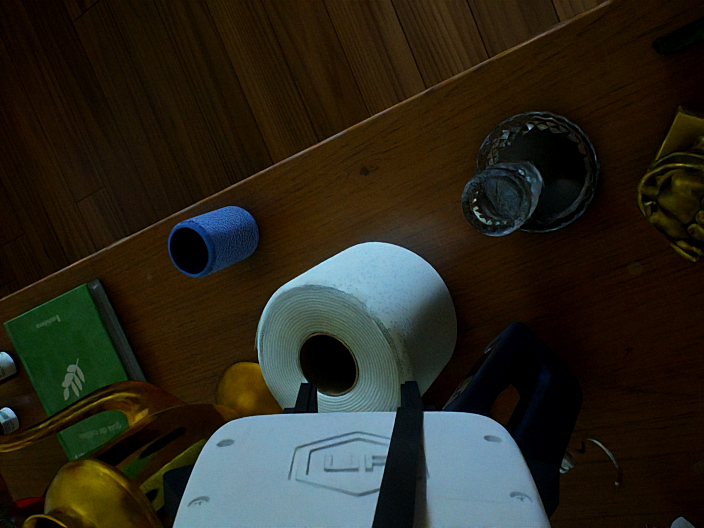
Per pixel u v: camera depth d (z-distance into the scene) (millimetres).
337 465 182
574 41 377
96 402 462
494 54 1288
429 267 450
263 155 1607
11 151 2043
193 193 1744
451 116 423
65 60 1831
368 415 218
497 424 211
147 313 607
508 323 443
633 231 390
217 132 1653
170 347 604
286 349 418
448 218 443
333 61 1452
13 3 1866
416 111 433
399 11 1353
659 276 390
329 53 1452
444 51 1332
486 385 355
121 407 479
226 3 1540
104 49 1753
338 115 1482
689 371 397
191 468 232
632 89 370
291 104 1531
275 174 499
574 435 443
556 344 431
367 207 469
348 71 1442
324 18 1435
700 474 410
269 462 184
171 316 593
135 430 452
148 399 488
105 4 1710
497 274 437
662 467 420
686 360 396
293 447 194
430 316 417
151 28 1662
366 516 153
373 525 133
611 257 400
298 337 411
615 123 379
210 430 471
